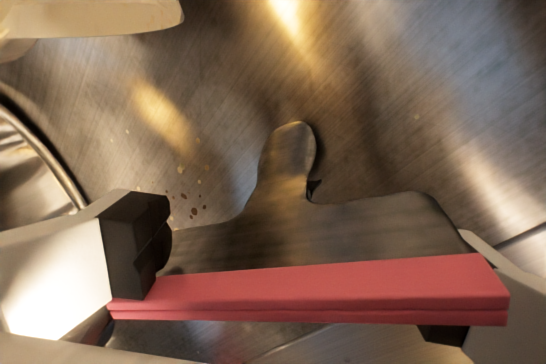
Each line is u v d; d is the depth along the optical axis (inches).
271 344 7.22
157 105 5.33
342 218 2.34
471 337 2.01
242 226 2.87
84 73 5.59
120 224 2.03
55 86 6.00
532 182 3.82
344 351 6.43
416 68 3.72
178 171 5.84
